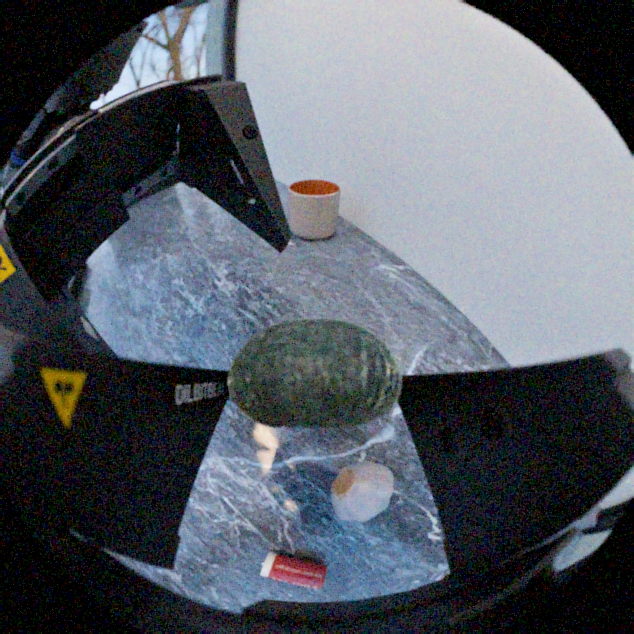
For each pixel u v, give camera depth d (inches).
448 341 9.42
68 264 2.23
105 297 10.36
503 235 6.54
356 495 4.56
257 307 10.11
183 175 3.73
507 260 6.90
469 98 3.77
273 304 10.24
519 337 7.70
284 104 11.99
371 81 6.22
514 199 5.26
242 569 3.91
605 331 3.24
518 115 2.71
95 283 11.21
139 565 2.59
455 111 4.73
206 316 9.72
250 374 2.78
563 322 5.29
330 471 6.38
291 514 5.44
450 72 3.27
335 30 3.92
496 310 8.44
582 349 4.54
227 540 4.58
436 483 2.08
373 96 6.93
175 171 52.07
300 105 10.96
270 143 17.12
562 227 3.94
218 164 3.12
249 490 5.82
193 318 9.63
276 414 2.83
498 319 8.52
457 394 2.07
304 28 4.41
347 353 2.76
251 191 3.40
